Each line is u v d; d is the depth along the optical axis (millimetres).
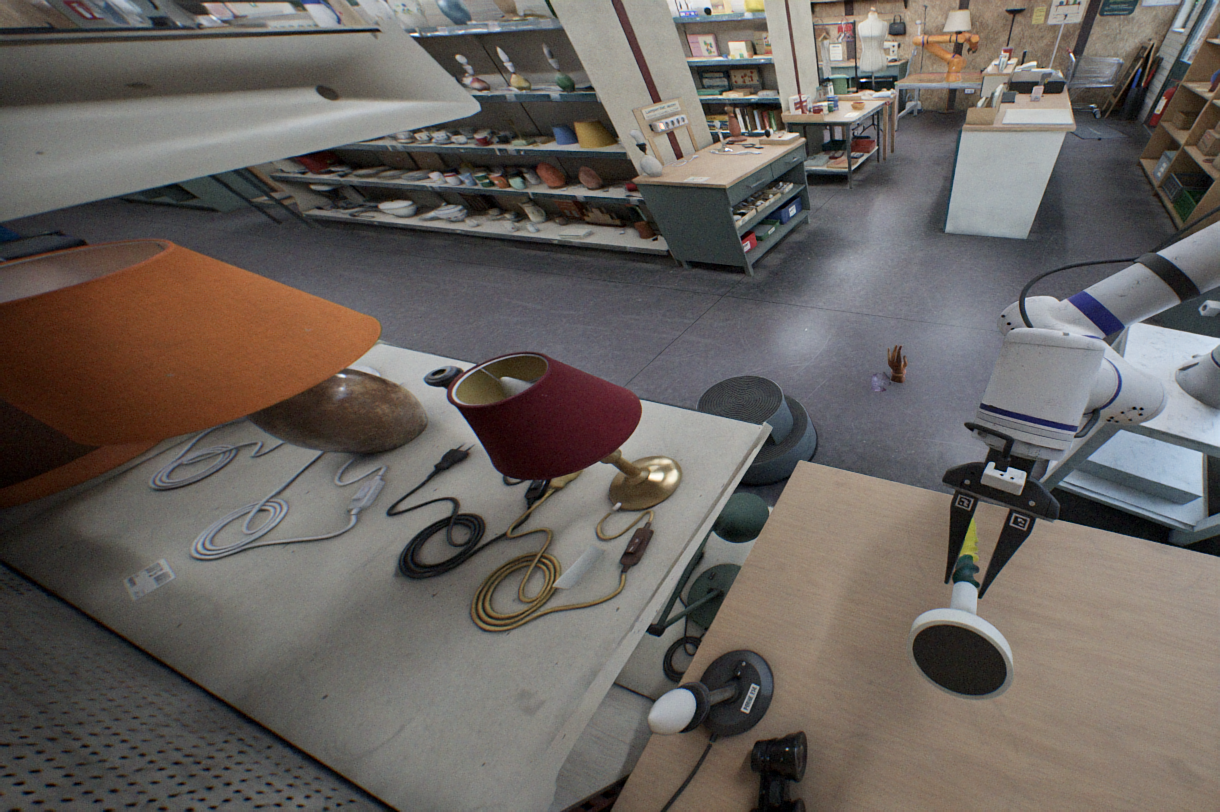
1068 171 4198
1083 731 482
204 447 739
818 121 3617
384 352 943
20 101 122
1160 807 434
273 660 475
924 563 637
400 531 593
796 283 2692
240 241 3778
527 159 3045
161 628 507
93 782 313
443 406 794
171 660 479
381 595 525
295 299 544
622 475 637
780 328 2310
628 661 995
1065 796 444
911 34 6317
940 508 706
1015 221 2949
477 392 423
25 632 457
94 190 135
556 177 2814
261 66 159
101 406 432
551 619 495
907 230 3259
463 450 706
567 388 407
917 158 4831
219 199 4382
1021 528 427
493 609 506
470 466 679
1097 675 522
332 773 402
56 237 2598
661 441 702
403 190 3802
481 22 2226
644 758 482
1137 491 1245
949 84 5216
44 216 4698
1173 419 918
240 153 160
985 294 2481
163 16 2699
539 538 576
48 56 124
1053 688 514
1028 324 493
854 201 3821
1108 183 3870
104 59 132
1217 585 594
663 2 2293
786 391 1917
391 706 437
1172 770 455
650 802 455
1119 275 541
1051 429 406
